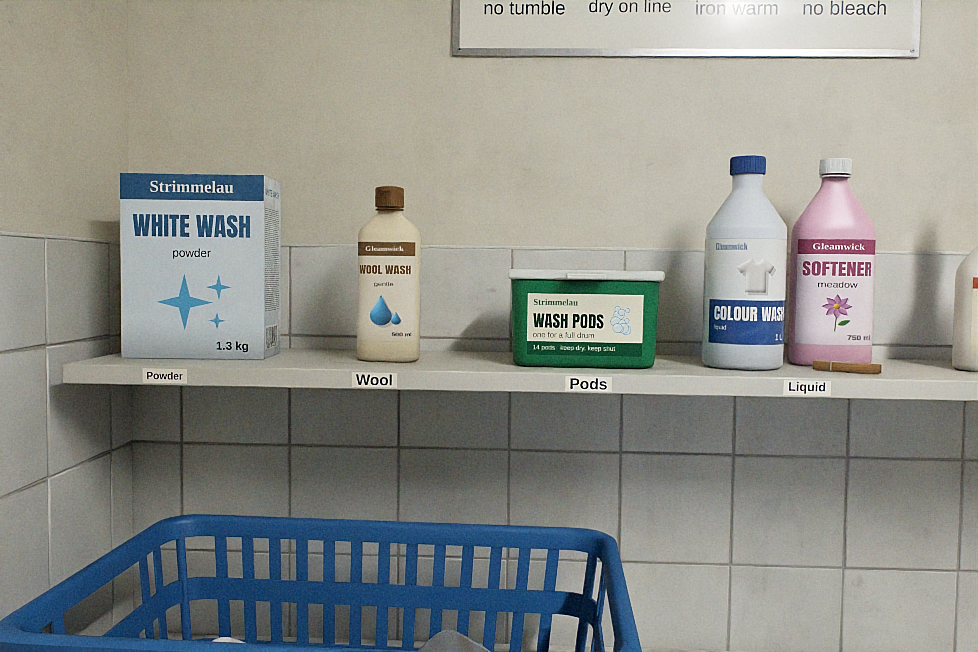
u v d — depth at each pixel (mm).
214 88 1195
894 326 1165
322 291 1196
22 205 954
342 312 1196
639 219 1179
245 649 707
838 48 1151
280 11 1185
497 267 1184
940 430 1169
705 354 1022
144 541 999
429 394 1197
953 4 1147
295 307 1199
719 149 1170
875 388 927
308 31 1185
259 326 1032
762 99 1164
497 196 1186
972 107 1153
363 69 1185
